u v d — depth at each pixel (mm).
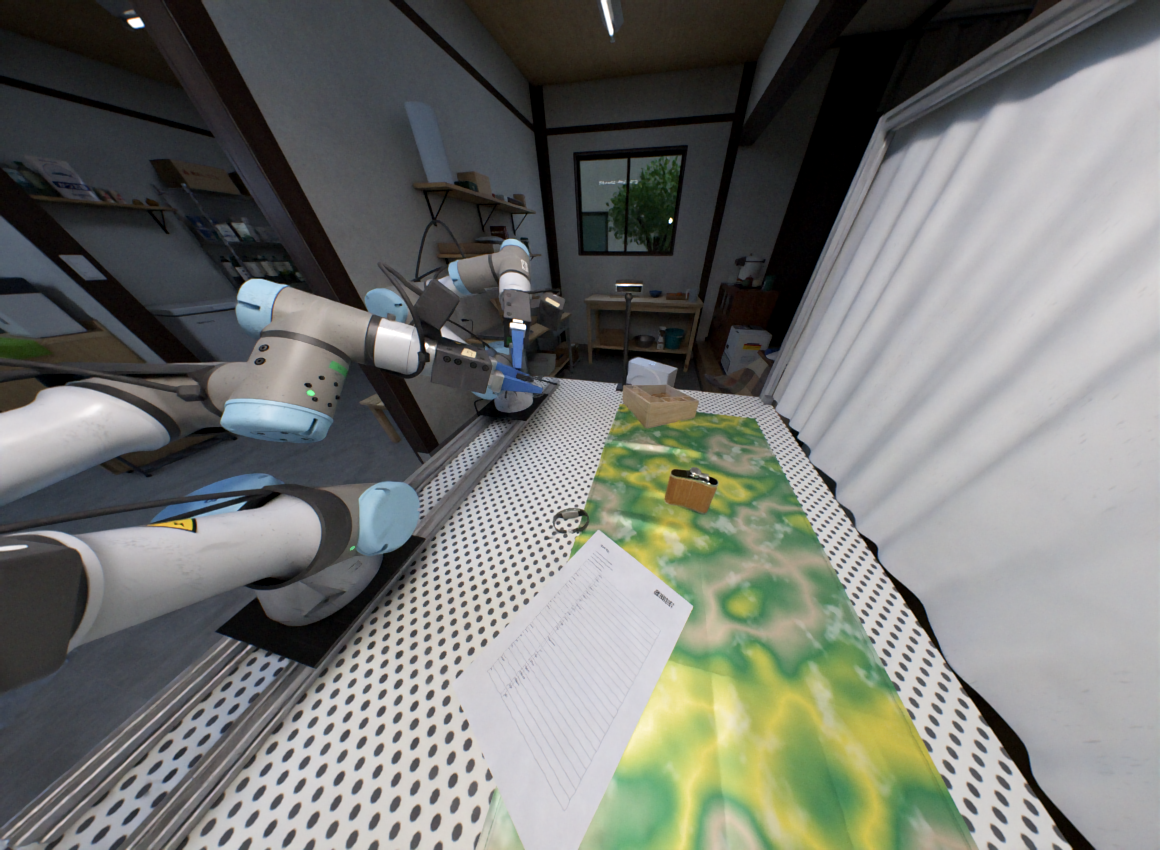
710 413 872
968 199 403
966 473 361
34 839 228
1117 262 260
